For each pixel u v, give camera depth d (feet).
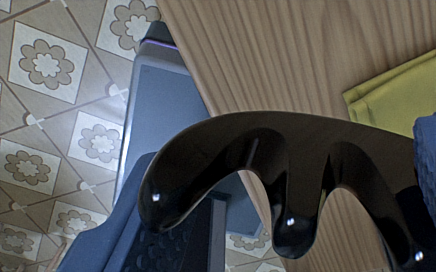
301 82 0.729
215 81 0.733
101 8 3.297
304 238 0.217
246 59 0.705
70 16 3.344
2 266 5.459
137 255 0.244
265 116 0.346
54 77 3.693
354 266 1.048
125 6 3.281
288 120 0.349
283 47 0.690
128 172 3.267
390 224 0.245
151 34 2.965
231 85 0.737
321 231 0.970
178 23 0.670
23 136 4.113
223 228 3.103
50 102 3.857
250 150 0.298
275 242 0.224
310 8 0.648
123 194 0.283
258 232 3.668
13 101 3.861
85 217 4.823
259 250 5.108
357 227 0.958
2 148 4.215
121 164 3.222
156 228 0.216
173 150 0.255
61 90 3.774
